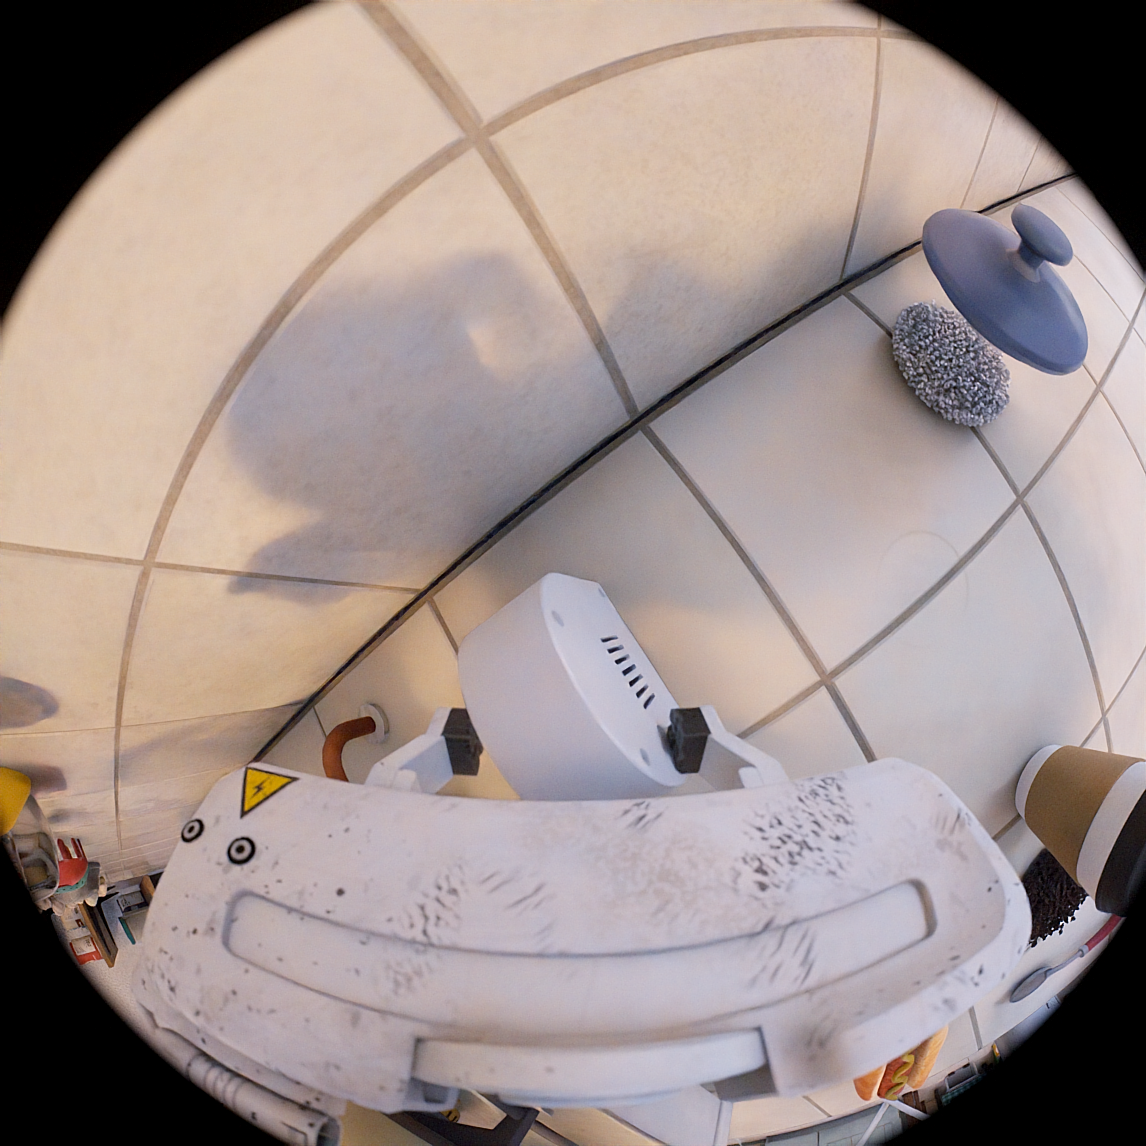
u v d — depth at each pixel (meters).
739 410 0.184
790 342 0.177
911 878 0.052
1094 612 0.104
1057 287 0.053
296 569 0.141
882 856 0.059
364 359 0.088
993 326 0.075
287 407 0.084
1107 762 0.059
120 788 0.154
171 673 0.127
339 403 0.095
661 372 0.171
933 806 0.066
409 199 0.057
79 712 0.085
